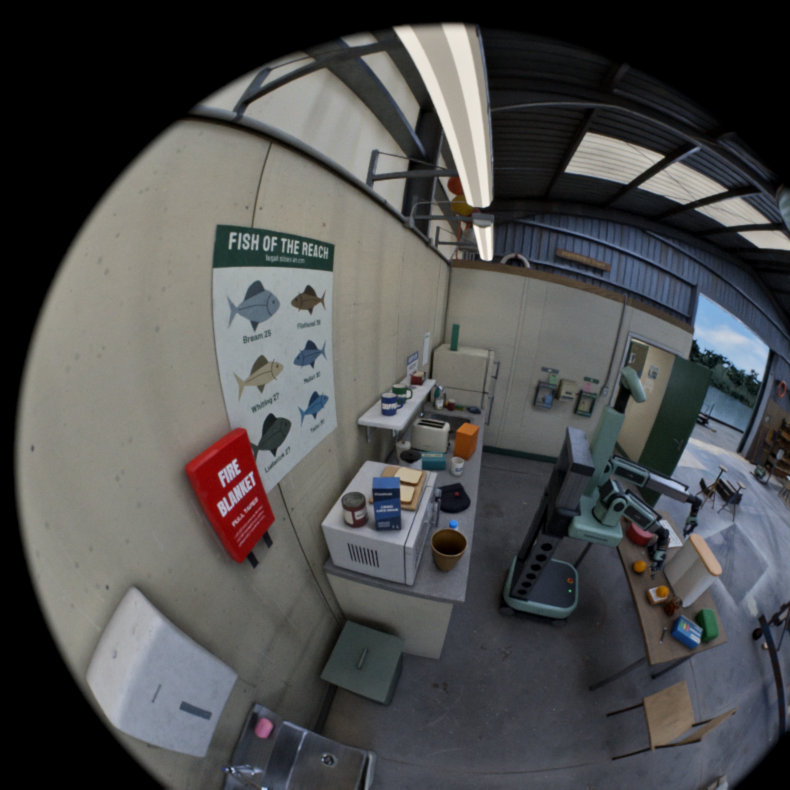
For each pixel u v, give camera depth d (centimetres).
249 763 26.7
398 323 149.7
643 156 124.4
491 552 234.2
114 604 14.1
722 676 91.6
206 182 14.4
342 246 71.3
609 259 424.4
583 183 272.6
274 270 47.2
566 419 342.6
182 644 21.9
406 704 118.1
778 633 87.6
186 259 22.4
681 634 85.9
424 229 157.1
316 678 94.1
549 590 173.4
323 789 34.4
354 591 110.4
